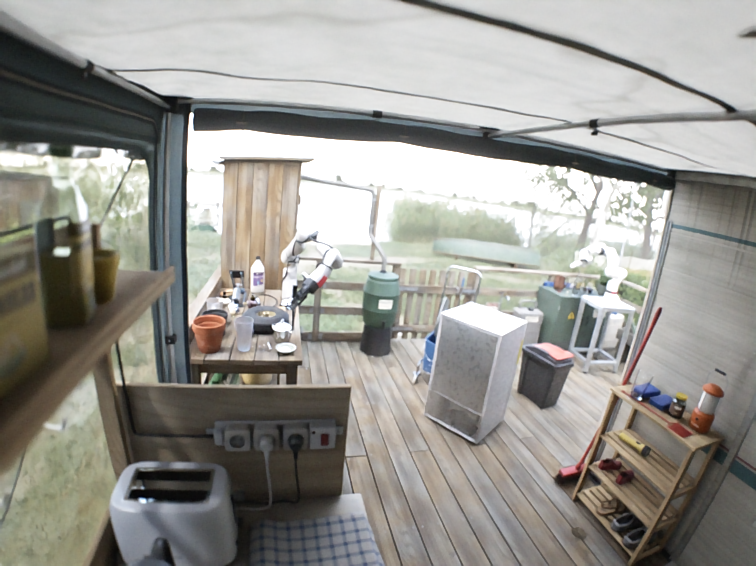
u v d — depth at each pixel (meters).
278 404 0.876
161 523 0.639
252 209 2.555
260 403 0.863
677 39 0.370
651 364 1.961
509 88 0.723
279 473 0.932
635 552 1.582
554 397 3.145
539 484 2.229
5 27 0.383
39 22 0.415
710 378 1.591
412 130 1.360
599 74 0.553
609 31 0.397
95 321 0.461
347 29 0.497
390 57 0.616
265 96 1.129
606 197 9.845
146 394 0.784
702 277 1.673
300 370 3.325
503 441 2.657
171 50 0.601
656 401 1.713
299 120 1.249
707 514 1.478
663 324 1.901
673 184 1.762
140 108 0.986
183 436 0.816
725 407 1.491
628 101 0.689
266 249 2.658
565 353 3.089
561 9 0.365
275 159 2.457
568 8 0.361
